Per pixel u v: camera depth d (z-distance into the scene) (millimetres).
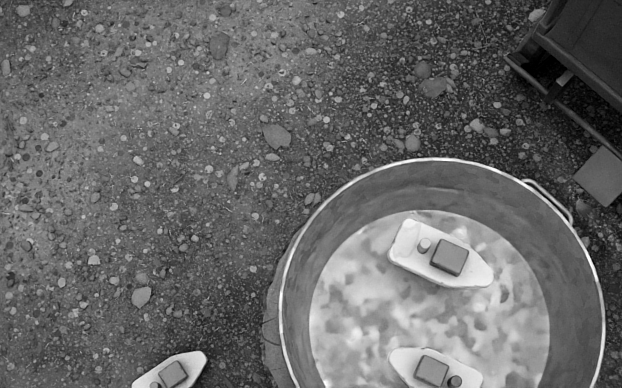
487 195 1205
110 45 1686
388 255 1174
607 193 1427
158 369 1465
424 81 1644
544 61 1640
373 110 1629
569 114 1427
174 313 1523
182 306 1530
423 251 1158
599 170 1425
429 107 1629
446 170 1179
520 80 1636
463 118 1620
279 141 1612
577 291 1148
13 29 1703
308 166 1600
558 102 1431
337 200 1160
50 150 1622
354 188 1165
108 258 1557
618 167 1409
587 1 1215
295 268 1150
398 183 1203
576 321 1151
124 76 1666
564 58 1360
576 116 1423
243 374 1494
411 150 1604
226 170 1602
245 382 1490
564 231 1138
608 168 1417
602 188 1429
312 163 1599
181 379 1436
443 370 1101
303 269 1184
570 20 1281
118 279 1545
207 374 1491
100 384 1495
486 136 1608
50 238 1569
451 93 1638
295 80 1650
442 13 1687
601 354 1076
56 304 1533
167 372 1439
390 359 1131
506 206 1202
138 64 1666
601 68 1311
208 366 1495
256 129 1623
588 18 1239
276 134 1617
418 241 1176
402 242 1176
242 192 1590
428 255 1170
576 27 1280
